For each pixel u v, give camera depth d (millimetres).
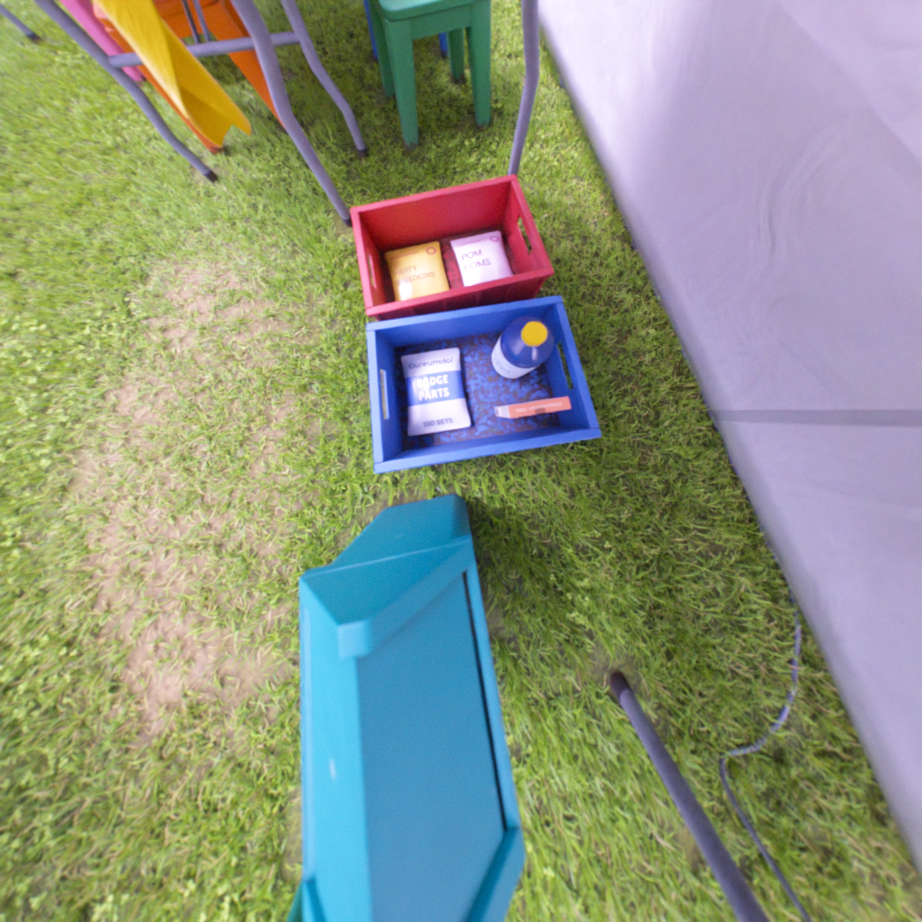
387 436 476
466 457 424
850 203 293
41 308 698
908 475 289
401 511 499
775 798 426
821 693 450
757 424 429
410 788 209
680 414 580
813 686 460
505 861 232
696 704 447
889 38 252
